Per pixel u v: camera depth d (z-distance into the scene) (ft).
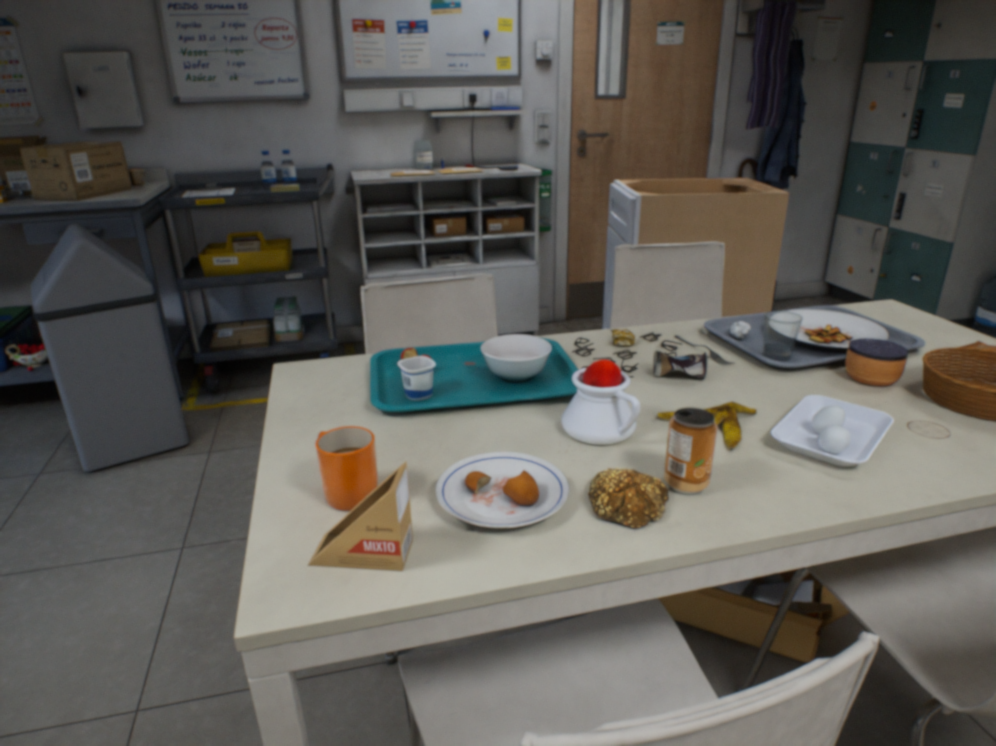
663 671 3.390
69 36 9.179
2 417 9.354
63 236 7.754
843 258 13.257
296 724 2.597
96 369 7.578
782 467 3.330
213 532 6.856
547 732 3.127
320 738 4.659
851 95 12.443
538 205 10.710
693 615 5.522
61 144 8.713
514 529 2.906
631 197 8.615
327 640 2.472
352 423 3.841
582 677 3.388
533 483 3.054
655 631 3.607
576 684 3.353
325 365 4.644
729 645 5.372
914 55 11.105
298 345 9.976
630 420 3.420
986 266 11.249
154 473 7.928
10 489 7.644
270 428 3.800
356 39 10.042
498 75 10.731
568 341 4.996
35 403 9.762
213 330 10.858
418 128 10.801
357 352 11.426
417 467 3.389
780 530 2.865
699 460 3.021
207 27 9.518
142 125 9.824
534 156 11.440
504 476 3.266
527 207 11.130
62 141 9.649
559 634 3.634
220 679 5.137
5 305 10.307
